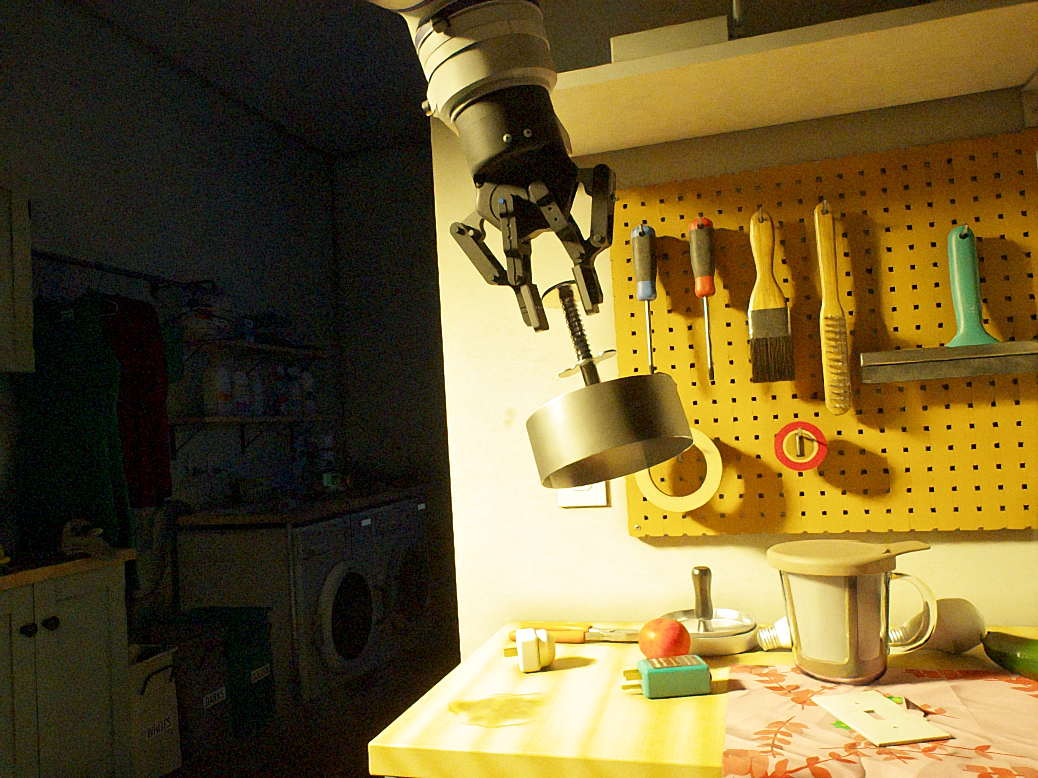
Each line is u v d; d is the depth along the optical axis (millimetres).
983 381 961
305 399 3987
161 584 3184
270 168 4151
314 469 4356
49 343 2473
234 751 1885
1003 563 966
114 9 3035
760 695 773
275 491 3762
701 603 965
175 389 3342
